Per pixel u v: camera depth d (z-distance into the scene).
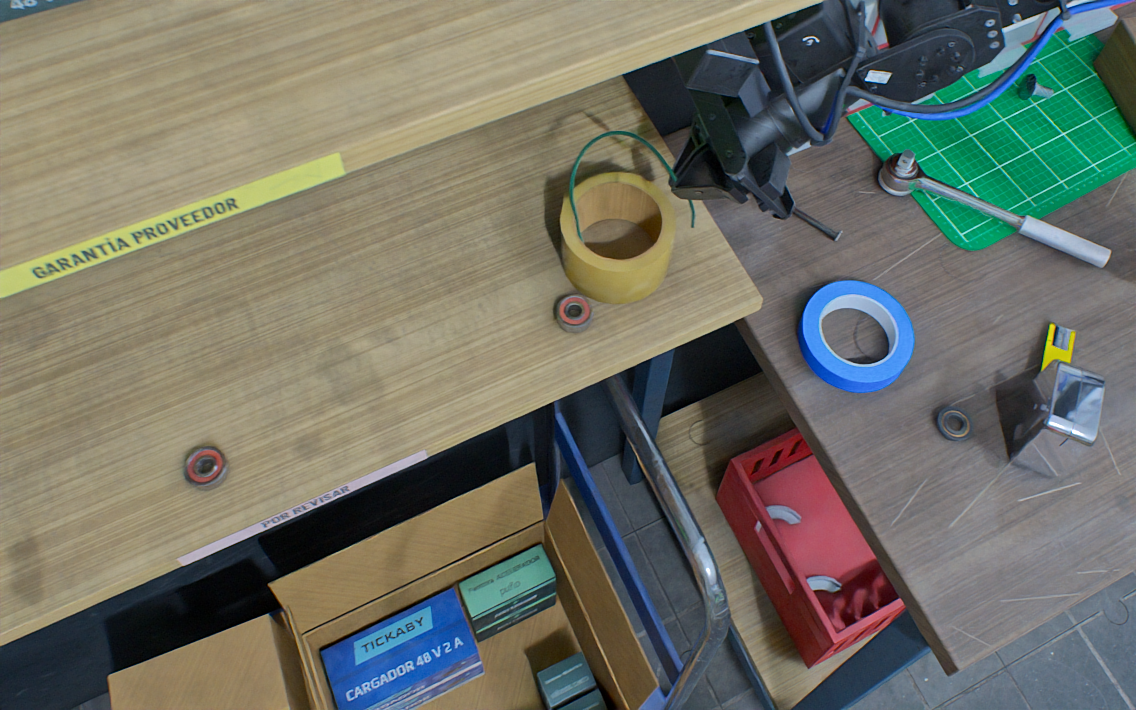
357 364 0.790
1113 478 0.907
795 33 0.654
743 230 1.035
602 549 1.775
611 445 1.810
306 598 1.277
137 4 0.502
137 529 0.721
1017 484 0.903
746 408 1.707
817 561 1.571
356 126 0.466
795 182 1.068
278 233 0.850
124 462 0.746
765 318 0.983
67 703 1.602
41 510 0.727
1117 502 0.896
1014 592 0.854
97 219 0.437
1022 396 0.947
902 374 0.956
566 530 1.336
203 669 1.177
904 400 0.942
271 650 1.189
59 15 0.498
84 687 1.582
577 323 0.802
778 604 1.509
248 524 0.725
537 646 1.535
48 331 0.799
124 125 0.464
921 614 0.850
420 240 0.850
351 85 0.479
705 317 0.818
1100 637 1.715
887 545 0.872
